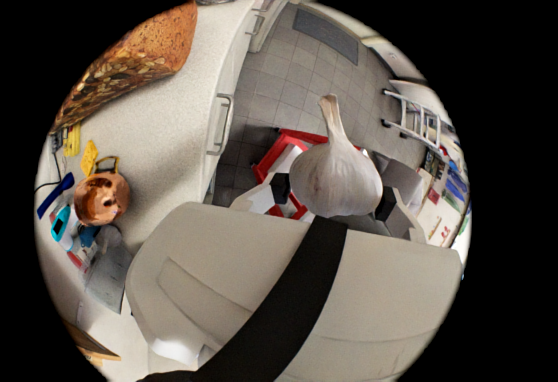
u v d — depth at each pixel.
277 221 0.054
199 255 0.054
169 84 0.096
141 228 0.224
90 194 0.088
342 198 0.055
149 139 0.135
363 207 0.057
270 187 0.087
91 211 0.093
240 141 0.942
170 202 0.201
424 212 1.249
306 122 0.883
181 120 0.132
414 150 0.966
